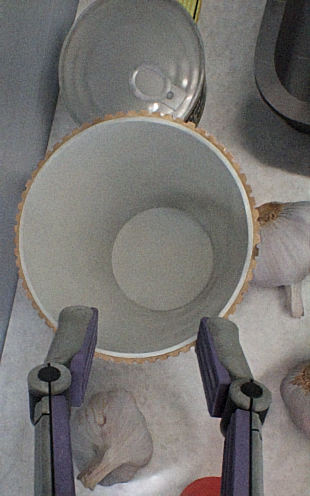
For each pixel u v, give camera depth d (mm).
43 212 188
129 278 279
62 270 209
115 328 210
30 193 175
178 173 209
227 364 125
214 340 136
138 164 206
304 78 253
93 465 227
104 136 175
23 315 297
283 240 213
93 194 218
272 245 215
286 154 260
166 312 268
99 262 260
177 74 232
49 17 250
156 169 212
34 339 297
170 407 284
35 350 298
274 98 201
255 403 111
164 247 274
